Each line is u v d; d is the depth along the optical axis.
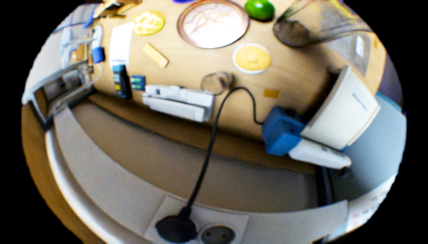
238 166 0.280
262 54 0.154
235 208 0.175
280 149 0.174
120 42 0.190
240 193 0.211
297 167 0.254
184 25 0.143
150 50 0.202
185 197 0.185
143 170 0.214
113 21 0.113
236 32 0.135
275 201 0.189
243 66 0.184
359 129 0.105
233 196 0.203
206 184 0.223
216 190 0.213
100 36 0.148
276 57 0.161
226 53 0.186
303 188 0.216
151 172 0.217
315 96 0.180
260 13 0.080
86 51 0.214
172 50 0.203
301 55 0.136
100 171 0.093
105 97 0.389
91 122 0.276
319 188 0.180
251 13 0.088
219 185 0.225
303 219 0.069
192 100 0.263
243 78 0.215
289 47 0.135
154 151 0.270
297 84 0.182
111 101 0.369
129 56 0.230
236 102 0.260
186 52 0.202
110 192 0.076
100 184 0.077
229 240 0.055
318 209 0.076
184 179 0.223
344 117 0.118
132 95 0.343
